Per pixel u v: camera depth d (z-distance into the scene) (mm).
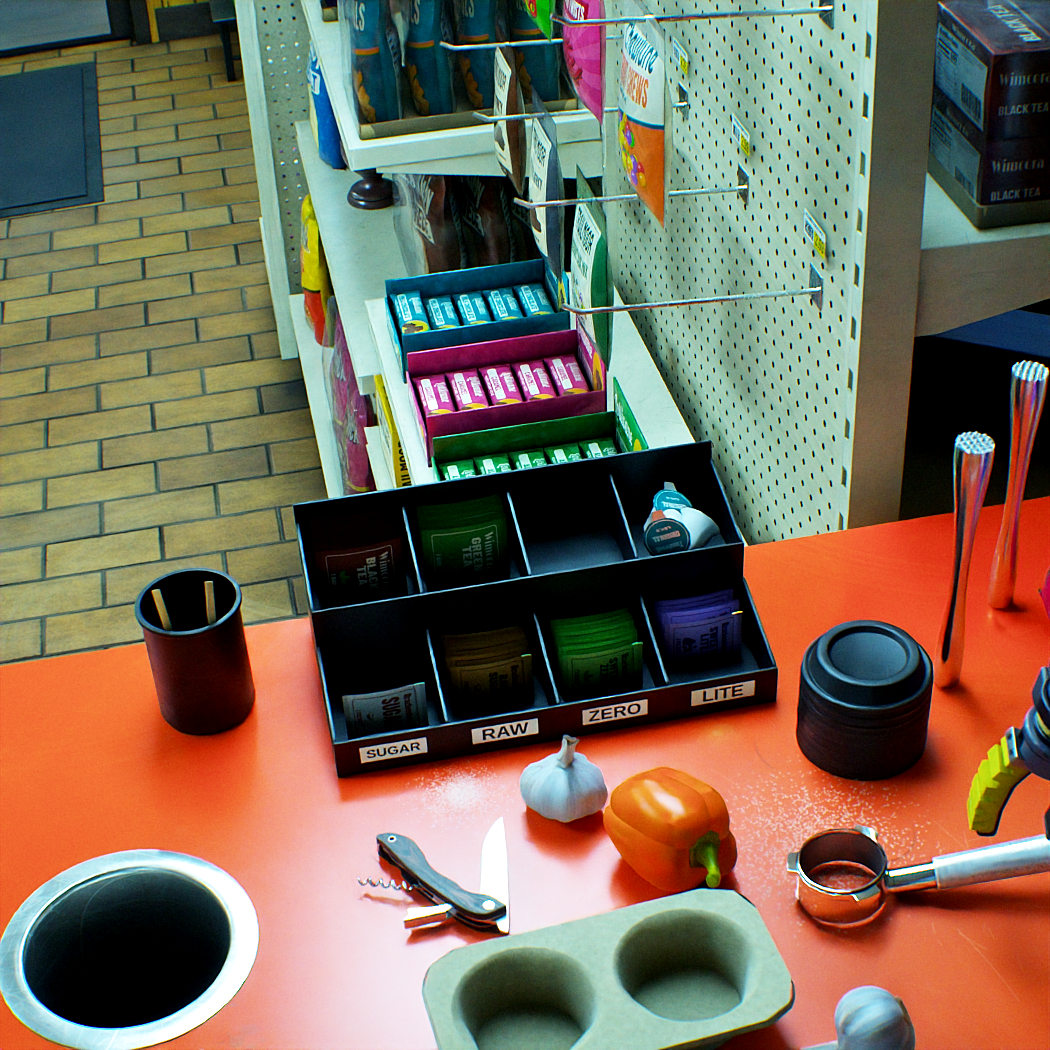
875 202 1449
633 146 1513
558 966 1160
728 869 1248
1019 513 1432
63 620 2935
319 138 3063
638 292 2393
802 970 1195
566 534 1502
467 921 1236
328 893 1272
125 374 3546
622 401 2026
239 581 2997
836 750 1328
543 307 2332
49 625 2926
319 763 1379
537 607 1428
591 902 1254
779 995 1120
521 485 1471
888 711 1296
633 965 1178
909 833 1289
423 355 2211
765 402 1885
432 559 1432
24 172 4327
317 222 2987
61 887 1282
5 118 4610
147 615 1396
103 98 4692
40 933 1263
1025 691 1403
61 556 3076
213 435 3353
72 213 4143
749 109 1768
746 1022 1104
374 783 1359
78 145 4435
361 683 1437
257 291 3787
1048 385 1698
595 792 1299
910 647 1327
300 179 3379
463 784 1354
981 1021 1150
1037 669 1423
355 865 1293
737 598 1464
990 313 1561
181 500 3191
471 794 1345
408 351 2257
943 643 1385
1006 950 1197
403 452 2213
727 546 1431
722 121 1869
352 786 1358
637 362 2298
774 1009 1111
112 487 3234
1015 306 1562
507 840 1306
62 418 3429
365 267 2790
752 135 1773
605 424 2089
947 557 1544
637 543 1488
